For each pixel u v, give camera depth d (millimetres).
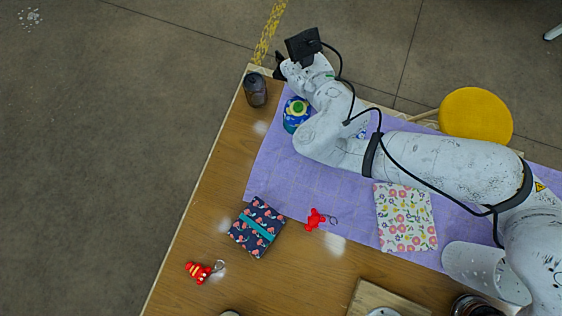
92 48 1626
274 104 736
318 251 649
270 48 1631
